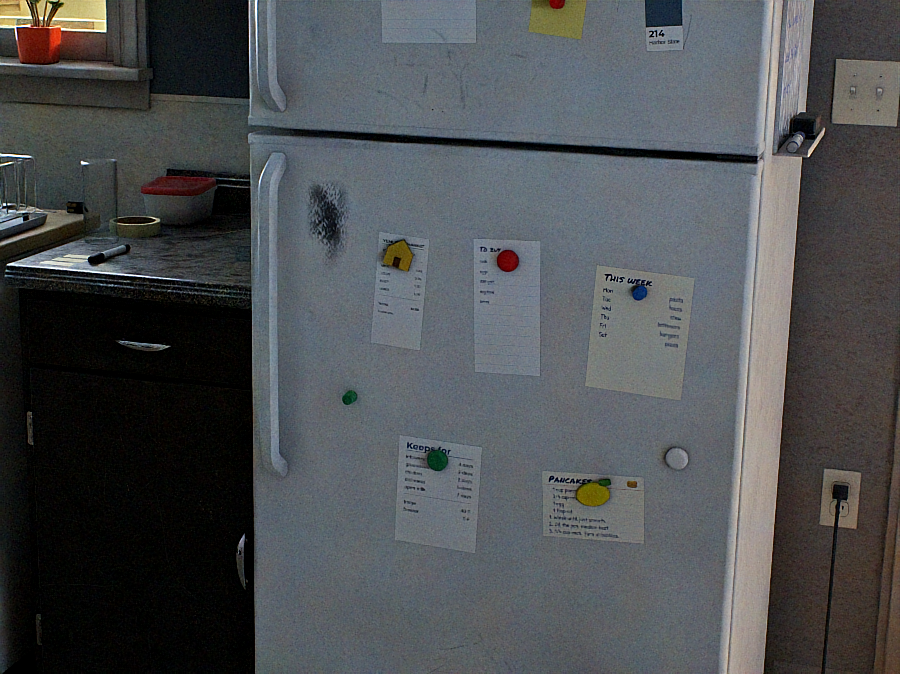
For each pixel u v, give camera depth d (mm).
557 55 2257
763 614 3013
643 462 2358
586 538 2411
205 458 2797
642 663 2432
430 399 2434
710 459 2327
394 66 2330
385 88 2342
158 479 2834
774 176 2436
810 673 3200
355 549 2530
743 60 2184
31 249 3070
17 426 3087
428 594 2511
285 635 2604
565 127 2277
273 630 2608
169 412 2797
